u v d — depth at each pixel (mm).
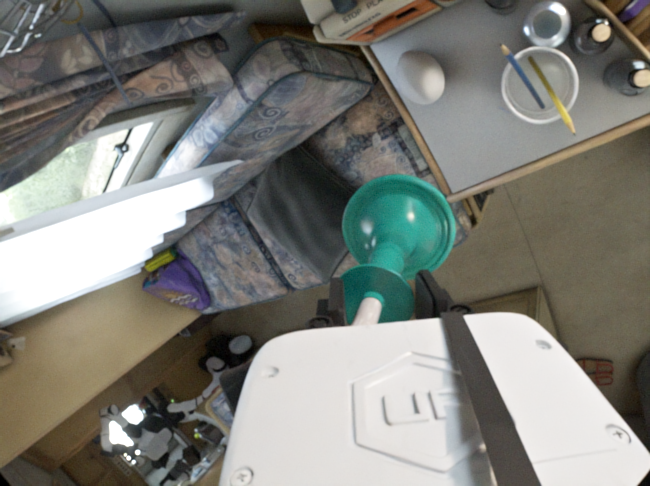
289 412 74
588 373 1259
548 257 1183
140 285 1907
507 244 1262
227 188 1103
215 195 1118
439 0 327
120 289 1811
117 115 619
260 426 71
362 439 63
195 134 753
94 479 2361
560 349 82
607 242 1021
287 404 77
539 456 51
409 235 255
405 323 107
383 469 55
